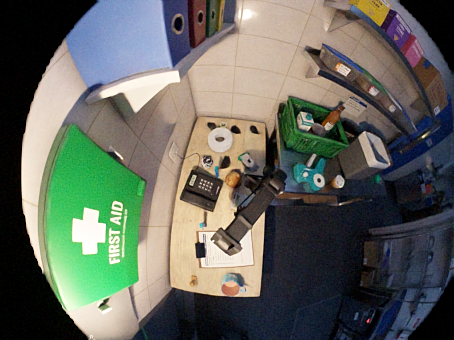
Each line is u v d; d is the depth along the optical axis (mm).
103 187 142
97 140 172
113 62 76
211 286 566
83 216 85
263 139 951
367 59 336
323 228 1520
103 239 123
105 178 147
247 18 313
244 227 346
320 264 1335
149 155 440
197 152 844
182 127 735
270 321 975
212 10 130
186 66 139
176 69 123
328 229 1522
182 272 570
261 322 963
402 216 1836
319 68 353
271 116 953
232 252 331
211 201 694
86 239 80
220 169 825
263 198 394
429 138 395
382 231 1257
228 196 773
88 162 102
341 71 356
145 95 209
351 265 1341
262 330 901
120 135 258
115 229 164
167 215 635
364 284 988
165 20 57
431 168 842
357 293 989
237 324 924
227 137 851
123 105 216
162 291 432
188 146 851
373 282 944
